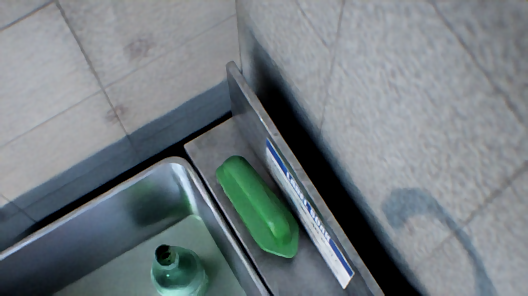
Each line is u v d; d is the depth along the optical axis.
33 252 1.031
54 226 0.995
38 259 1.067
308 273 0.951
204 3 0.834
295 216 0.965
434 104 0.511
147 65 0.889
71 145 0.970
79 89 0.855
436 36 0.456
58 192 1.081
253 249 0.965
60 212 1.152
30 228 1.146
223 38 0.931
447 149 0.531
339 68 0.655
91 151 1.018
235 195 0.947
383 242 0.832
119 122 0.985
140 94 0.946
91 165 1.059
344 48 0.617
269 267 0.957
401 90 0.552
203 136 1.009
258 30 0.845
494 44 0.399
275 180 0.952
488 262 0.574
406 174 0.641
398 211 0.719
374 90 0.604
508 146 0.446
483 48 0.412
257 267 0.959
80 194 1.131
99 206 1.009
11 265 1.030
